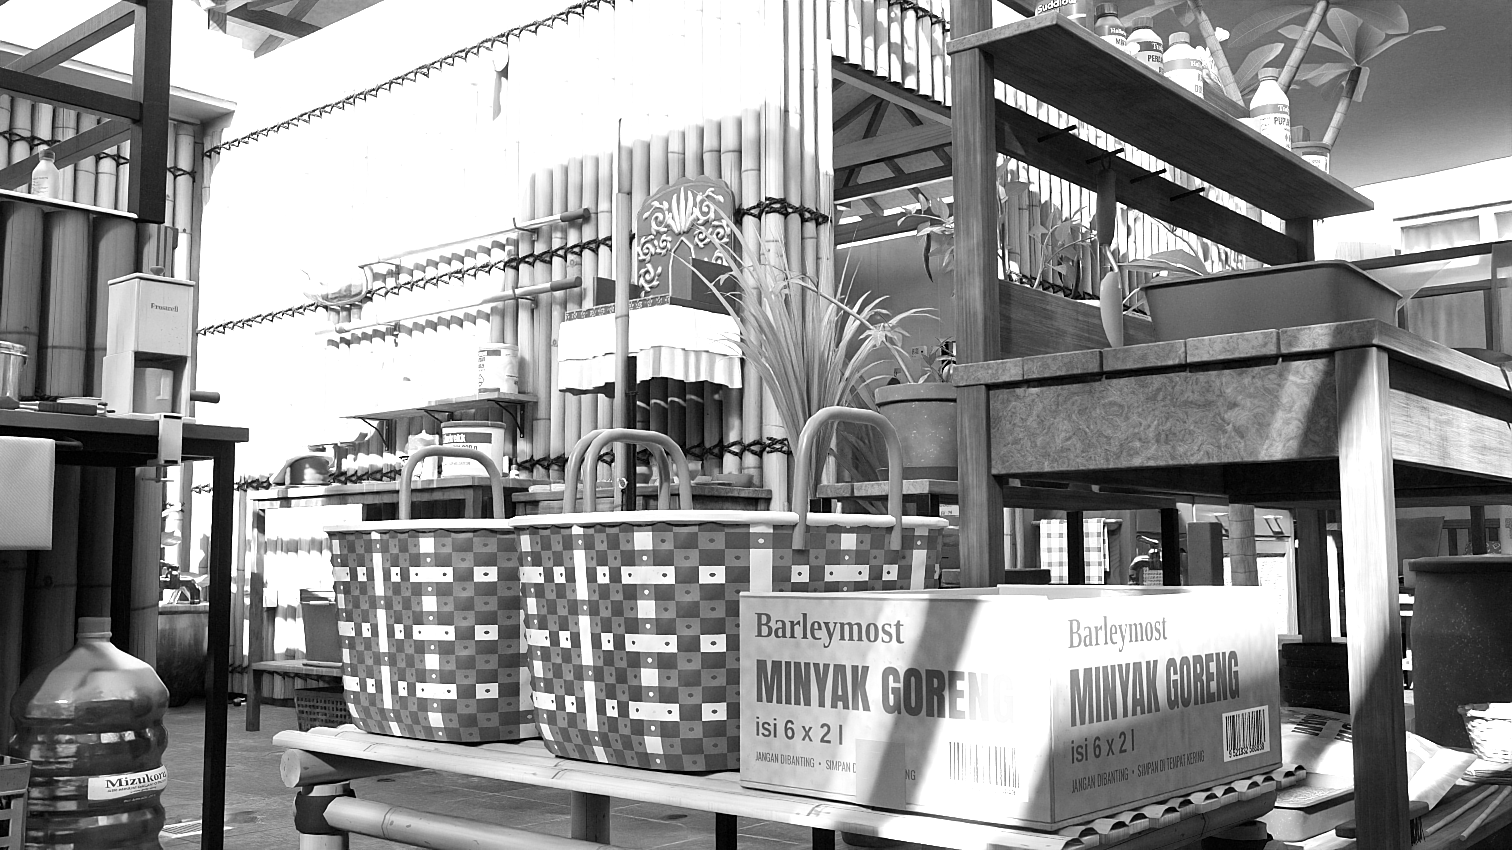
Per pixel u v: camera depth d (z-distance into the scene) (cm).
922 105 496.9
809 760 112.7
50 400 288.9
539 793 358.2
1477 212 742.2
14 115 592.1
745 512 125.4
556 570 132.1
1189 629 114.9
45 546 232.8
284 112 606.3
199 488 628.6
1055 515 502.4
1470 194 742.1
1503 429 199.7
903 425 204.8
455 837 138.3
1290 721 208.6
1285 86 298.6
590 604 129.0
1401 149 665.1
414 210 538.3
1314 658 225.8
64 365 291.1
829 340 224.2
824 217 435.7
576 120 480.4
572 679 131.2
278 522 585.6
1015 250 524.3
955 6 192.0
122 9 320.3
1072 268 236.7
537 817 324.5
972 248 187.5
